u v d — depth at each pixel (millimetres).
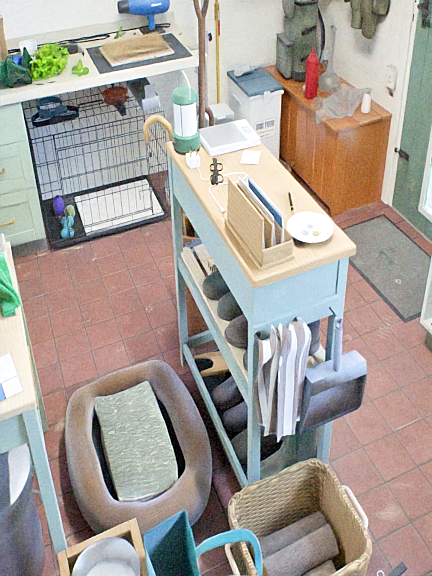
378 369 2643
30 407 1532
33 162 3374
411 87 3250
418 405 2489
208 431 2415
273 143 3873
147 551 1783
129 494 2080
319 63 3796
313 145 3609
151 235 3471
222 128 2211
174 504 2001
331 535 1846
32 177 3104
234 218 1734
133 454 2206
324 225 1741
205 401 2410
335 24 3838
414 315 2895
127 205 3677
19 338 1699
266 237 1622
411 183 3403
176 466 2172
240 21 3833
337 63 3898
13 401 1526
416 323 2859
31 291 3113
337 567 1922
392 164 3516
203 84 2160
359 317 2898
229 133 2179
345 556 1858
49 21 3360
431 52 3052
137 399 2408
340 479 2240
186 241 2478
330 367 1793
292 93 3690
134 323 2908
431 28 3018
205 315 2158
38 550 1950
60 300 3052
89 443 2207
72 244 3403
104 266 3259
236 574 1679
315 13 3629
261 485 1852
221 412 2476
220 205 1870
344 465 2284
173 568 1884
